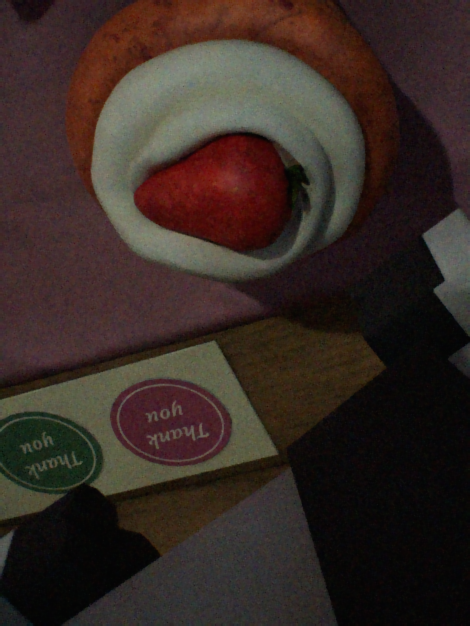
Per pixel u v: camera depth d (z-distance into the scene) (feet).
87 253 1.151
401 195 1.084
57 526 0.419
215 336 1.205
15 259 1.162
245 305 1.176
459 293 0.353
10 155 1.088
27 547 0.421
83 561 0.405
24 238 1.145
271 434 1.285
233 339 1.206
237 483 1.311
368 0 0.969
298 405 1.256
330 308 1.172
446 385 0.232
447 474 0.195
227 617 0.231
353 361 1.212
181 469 1.325
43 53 1.020
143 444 1.301
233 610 0.232
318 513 0.221
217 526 0.268
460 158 1.055
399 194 1.083
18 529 0.442
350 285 1.152
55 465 1.333
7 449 1.323
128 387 1.251
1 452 1.327
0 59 1.027
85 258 1.155
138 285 1.171
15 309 1.201
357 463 0.230
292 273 1.148
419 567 0.172
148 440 1.297
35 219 1.130
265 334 1.199
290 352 1.211
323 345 1.202
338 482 0.228
